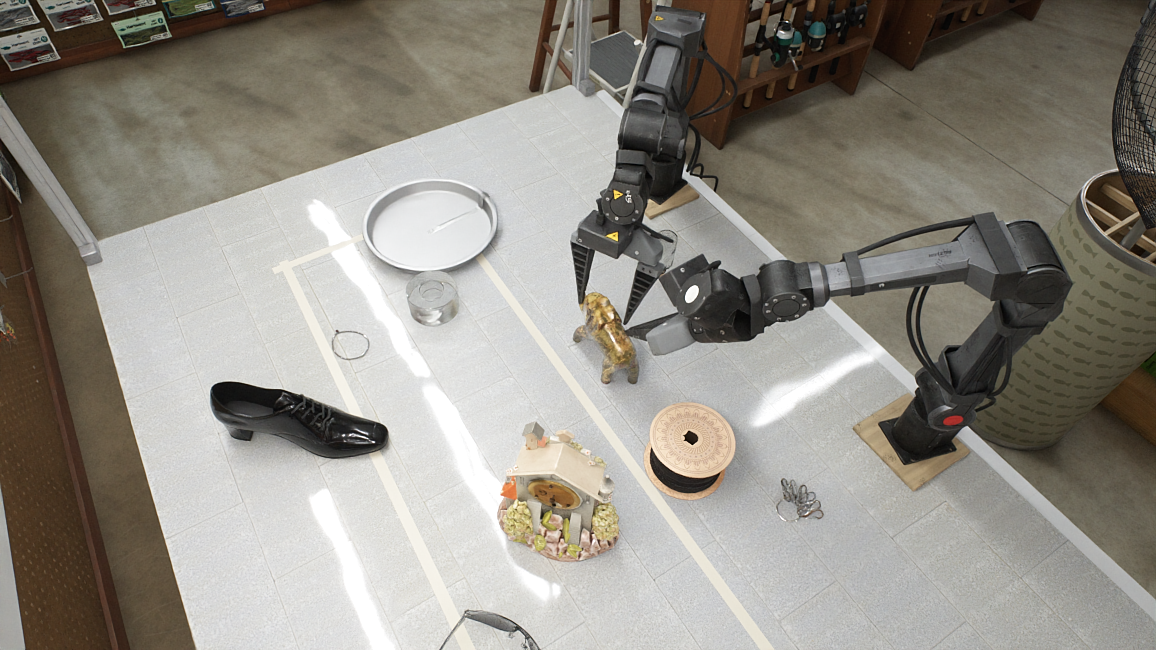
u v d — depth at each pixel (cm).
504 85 301.2
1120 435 204.5
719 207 151.8
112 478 188.1
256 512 107.3
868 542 107.1
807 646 97.8
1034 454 199.9
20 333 193.3
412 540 105.3
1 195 238.9
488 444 115.4
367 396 120.3
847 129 288.9
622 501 110.0
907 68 316.6
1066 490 193.4
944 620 100.4
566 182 154.9
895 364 127.8
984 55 325.3
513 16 335.2
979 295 235.8
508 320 131.1
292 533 105.5
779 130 287.3
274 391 111.1
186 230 142.9
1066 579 104.5
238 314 130.3
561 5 342.5
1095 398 181.2
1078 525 187.4
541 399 120.9
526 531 101.9
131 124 278.3
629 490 111.1
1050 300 84.4
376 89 296.9
